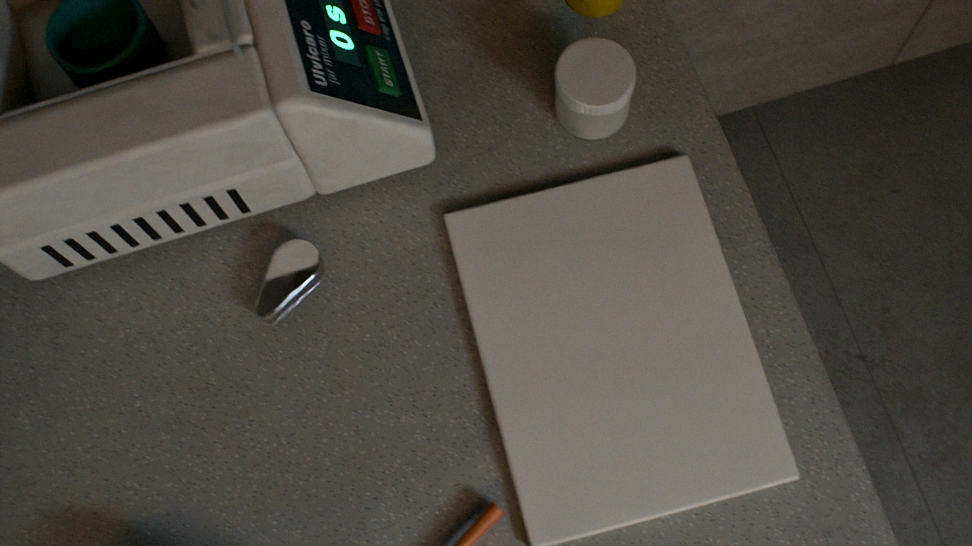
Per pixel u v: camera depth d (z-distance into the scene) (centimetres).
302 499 67.3
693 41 137.3
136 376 70.5
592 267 70.6
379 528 66.5
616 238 71.2
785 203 170.6
